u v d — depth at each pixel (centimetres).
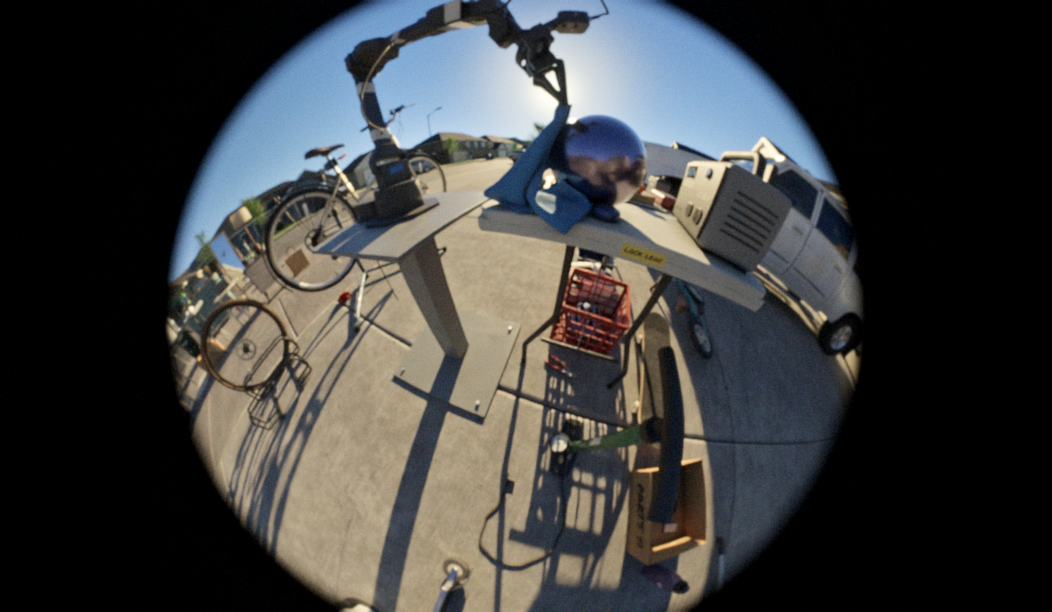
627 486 46.8
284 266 205.5
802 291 71.8
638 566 20.7
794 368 56.0
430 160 131.2
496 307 115.5
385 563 21.0
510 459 58.9
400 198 34.0
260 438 35.7
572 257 42.1
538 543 35.0
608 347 90.8
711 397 65.5
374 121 22.0
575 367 87.0
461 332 83.6
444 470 54.3
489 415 71.6
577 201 28.3
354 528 28.1
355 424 61.5
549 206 27.0
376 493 42.3
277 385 63.5
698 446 50.4
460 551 31.6
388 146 27.6
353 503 36.1
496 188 26.9
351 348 91.5
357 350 90.8
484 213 30.2
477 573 25.4
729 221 16.1
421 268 49.1
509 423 69.3
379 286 134.1
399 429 63.9
